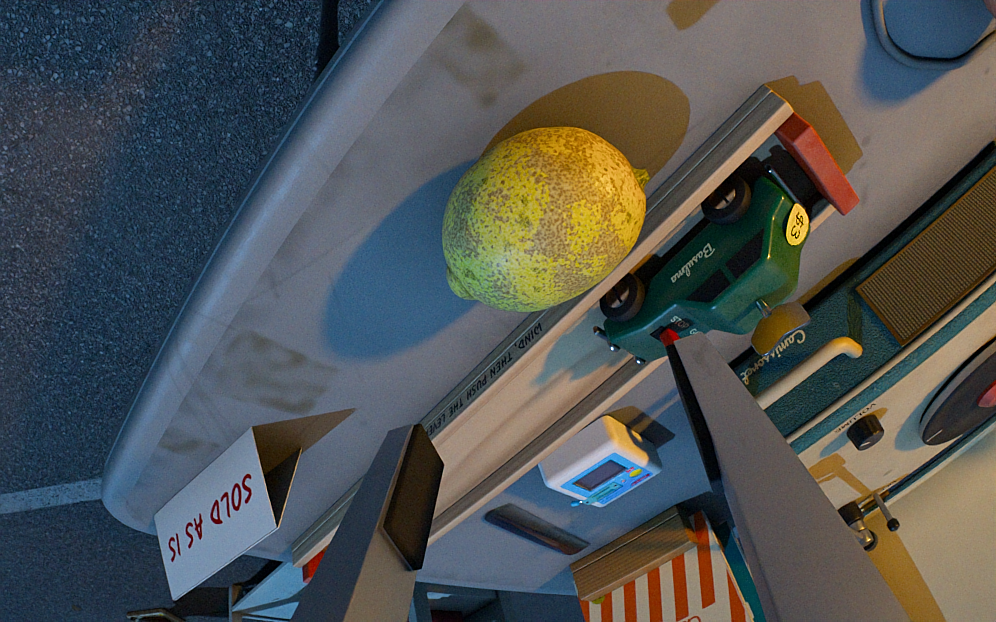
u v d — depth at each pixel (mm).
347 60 233
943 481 514
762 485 74
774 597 58
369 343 340
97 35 768
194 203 1028
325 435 391
